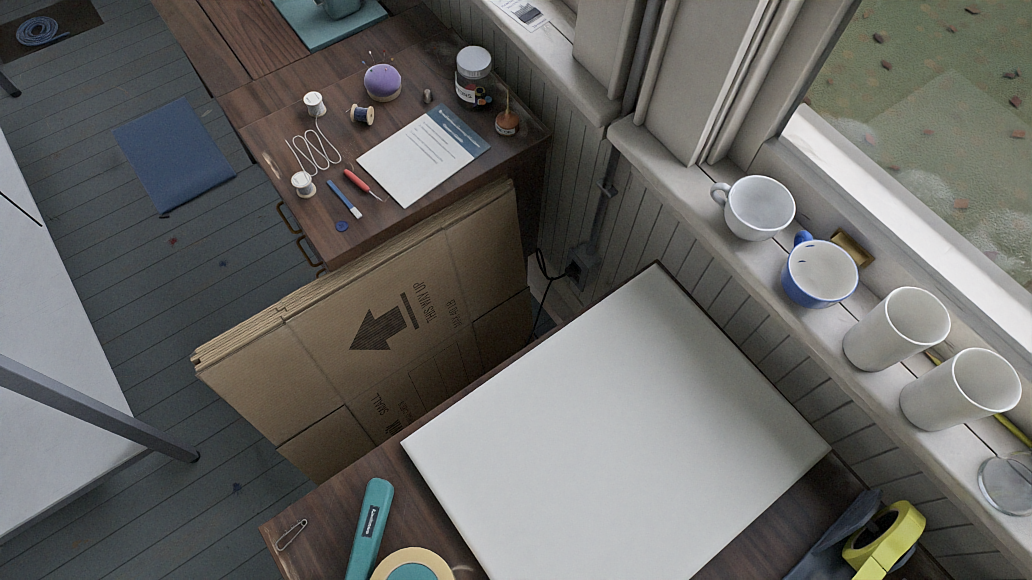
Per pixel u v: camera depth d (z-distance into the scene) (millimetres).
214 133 2099
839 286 811
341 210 1075
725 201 872
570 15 1066
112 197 1979
